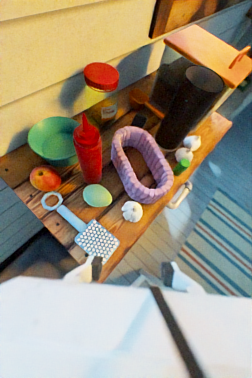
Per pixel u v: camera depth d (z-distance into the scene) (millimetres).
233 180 1518
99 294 89
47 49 296
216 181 1477
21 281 98
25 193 354
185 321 75
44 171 315
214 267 1144
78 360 60
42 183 309
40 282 98
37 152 338
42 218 338
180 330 65
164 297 87
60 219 344
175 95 344
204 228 1256
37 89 334
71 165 402
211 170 1521
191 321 75
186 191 526
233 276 1141
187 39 401
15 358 60
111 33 374
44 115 393
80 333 68
